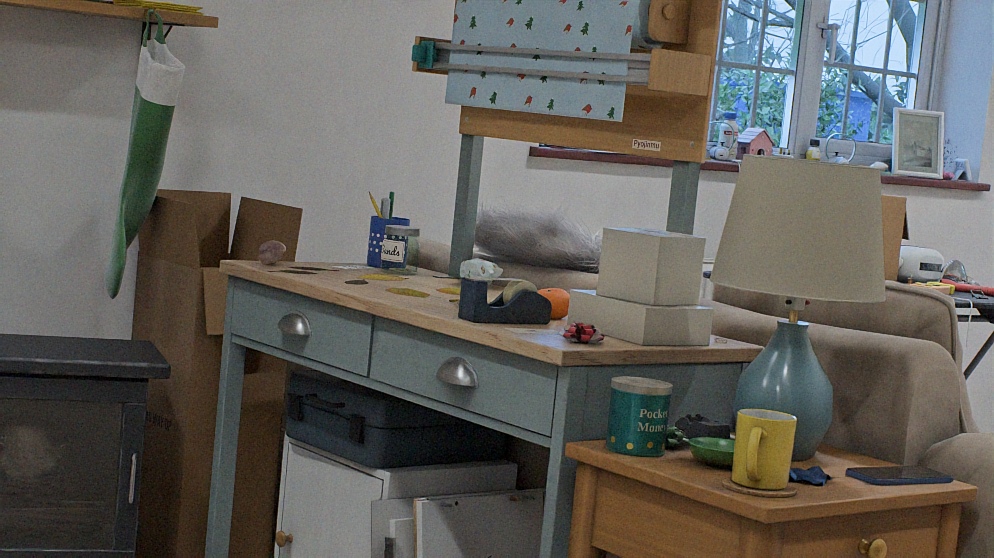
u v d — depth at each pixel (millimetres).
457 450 3242
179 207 3463
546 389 2596
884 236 4309
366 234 4043
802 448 2542
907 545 2437
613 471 2439
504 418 2673
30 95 3484
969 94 5511
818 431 2541
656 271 2699
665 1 2861
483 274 3264
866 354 2693
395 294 3036
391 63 4020
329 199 3965
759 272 2469
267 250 3323
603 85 2913
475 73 3187
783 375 2529
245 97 3792
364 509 3168
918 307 2803
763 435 2272
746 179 2520
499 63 3133
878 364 2668
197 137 3732
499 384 2684
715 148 4875
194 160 3735
